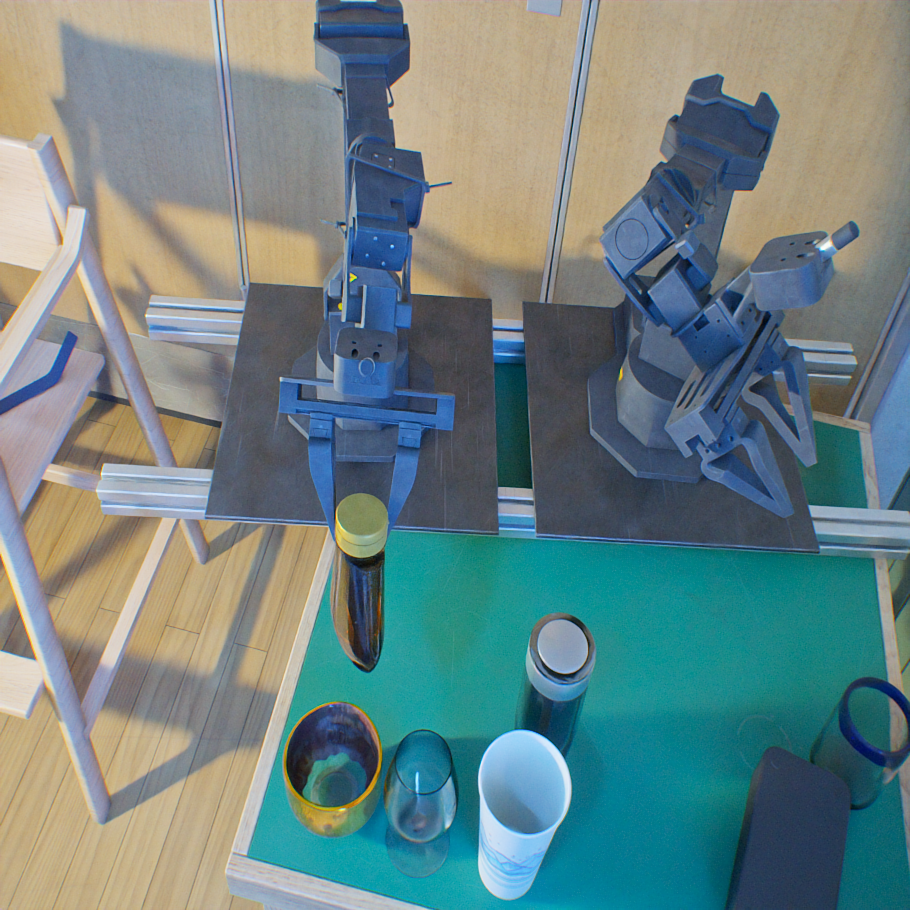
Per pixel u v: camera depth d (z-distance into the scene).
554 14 1.485
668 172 0.792
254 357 1.345
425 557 1.227
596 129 1.591
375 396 0.705
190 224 1.894
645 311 0.741
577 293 1.804
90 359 1.582
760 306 0.668
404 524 1.195
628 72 1.520
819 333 1.748
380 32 0.990
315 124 1.696
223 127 1.736
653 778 1.076
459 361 1.371
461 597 1.196
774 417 0.773
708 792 1.071
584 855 1.019
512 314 1.867
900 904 1.014
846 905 1.009
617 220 0.717
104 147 1.822
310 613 1.167
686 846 1.033
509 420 1.377
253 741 1.826
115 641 1.711
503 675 1.137
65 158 1.857
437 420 0.796
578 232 1.721
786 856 0.985
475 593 1.201
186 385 2.185
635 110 1.557
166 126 1.764
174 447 2.231
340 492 1.217
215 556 2.064
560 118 1.593
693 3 1.434
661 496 1.253
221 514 1.183
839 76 1.456
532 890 0.994
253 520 1.185
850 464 1.377
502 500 1.244
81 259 1.461
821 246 0.643
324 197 1.788
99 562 2.033
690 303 0.718
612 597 1.213
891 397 1.744
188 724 1.836
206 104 1.717
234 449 1.245
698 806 1.060
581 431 1.309
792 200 1.597
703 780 1.079
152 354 2.145
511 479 1.313
